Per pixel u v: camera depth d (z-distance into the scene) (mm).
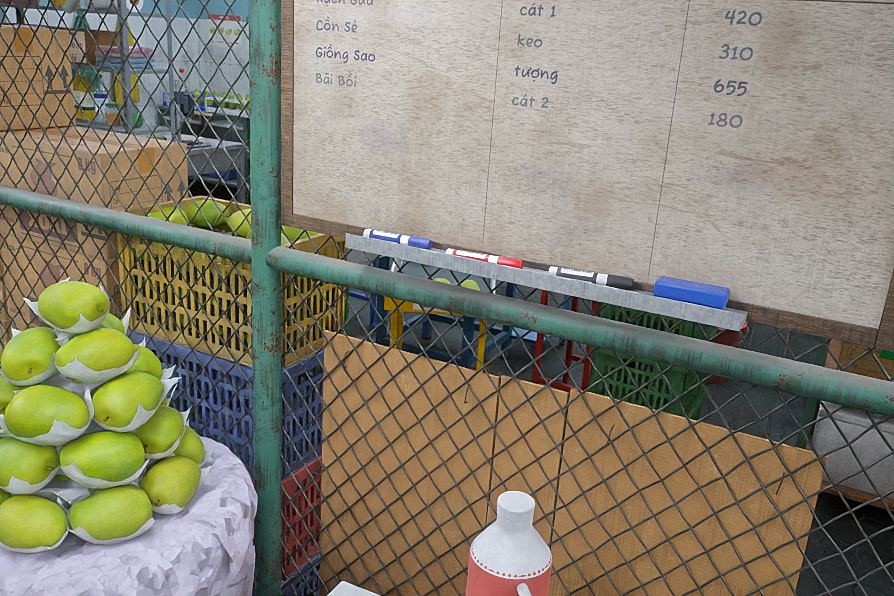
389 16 1353
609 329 1284
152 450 1400
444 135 1359
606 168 1240
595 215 1267
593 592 1471
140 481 1400
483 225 1366
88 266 1926
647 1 1152
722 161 1157
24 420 1262
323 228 1525
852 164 1079
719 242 1187
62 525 1282
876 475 2905
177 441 1413
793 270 1147
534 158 1292
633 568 1429
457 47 1308
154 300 1911
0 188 1951
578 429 1405
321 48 1433
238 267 1756
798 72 1082
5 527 1262
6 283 2173
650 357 1263
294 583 2020
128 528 1308
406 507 1636
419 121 1375
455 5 1292
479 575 1164
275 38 1469
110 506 1303
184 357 1893
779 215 1138
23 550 1266
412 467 1613
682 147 1178
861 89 1052
